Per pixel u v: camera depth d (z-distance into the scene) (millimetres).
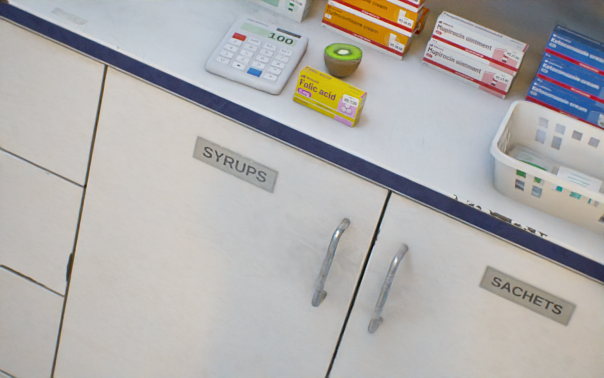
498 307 1598
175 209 1726
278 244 1686
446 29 1752
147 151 1699
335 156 1581
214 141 1649
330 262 1619
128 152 1712
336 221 1633
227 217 1698
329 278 1679
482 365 1648
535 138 1658
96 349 1907
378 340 1695
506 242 1552
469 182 1575
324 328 1721
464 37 1748
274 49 1689
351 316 1694
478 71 1763
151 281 1802
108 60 1647
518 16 1889
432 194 1552
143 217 1754
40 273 1879
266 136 1615
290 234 1671
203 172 1679
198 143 1659
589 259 1510
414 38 1852
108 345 1893
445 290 1617
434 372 1683
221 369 1828
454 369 1668
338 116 1613
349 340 1714
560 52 1718
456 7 1920
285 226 1668
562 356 1595
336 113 1613
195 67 1642
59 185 1786
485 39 1737
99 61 1664
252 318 1762
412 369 1695
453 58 1769
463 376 1668
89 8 1699
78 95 1700
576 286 1541
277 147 1616
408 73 1763
